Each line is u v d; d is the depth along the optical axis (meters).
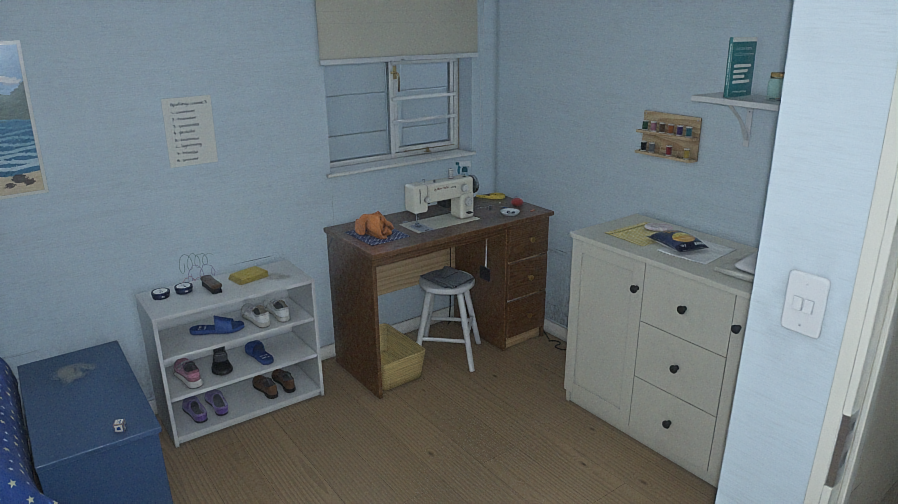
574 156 3.361
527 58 3.490
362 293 3.050
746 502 1.373
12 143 2.396
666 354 2.546
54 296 2.629
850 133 1.059
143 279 2.834
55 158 2.501
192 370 2.893
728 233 2.729
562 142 3.410
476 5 3.490
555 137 3.444
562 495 2.489
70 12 2.398
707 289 2.333
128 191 2.701
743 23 2.483
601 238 2.745
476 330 3.621
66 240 2.603
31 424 2.152
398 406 3.082
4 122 2.362
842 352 1.139
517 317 3.555
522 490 2.520
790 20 2.334
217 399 3.039
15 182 2.436
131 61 2.575
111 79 2.548
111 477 2.102
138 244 2.782
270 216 3.120
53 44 2.393
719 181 2.714
